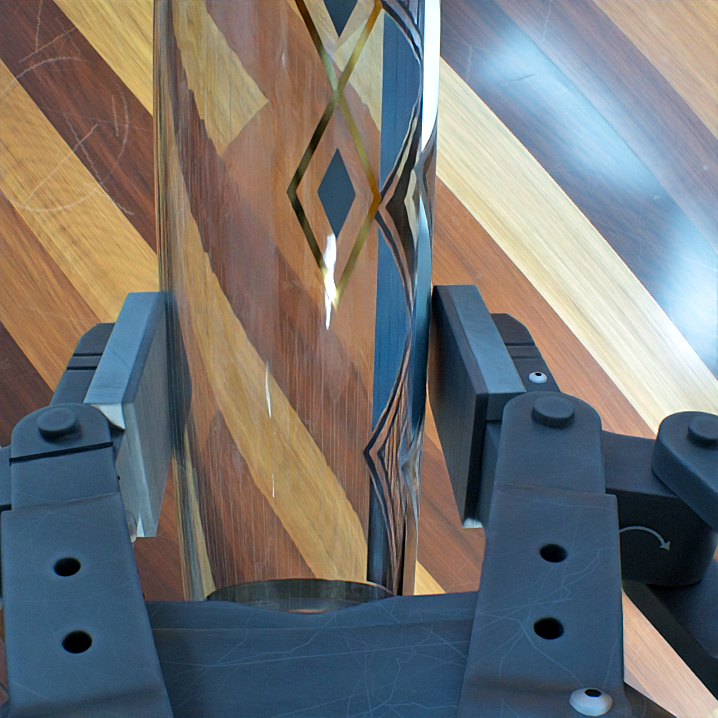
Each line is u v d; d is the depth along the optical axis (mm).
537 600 63
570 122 383
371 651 66
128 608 62
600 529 70
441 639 67
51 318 390
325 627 69
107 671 56
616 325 381
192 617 70
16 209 392
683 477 88
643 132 382
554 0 385
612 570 66
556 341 382
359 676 63
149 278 389
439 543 382
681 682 376
